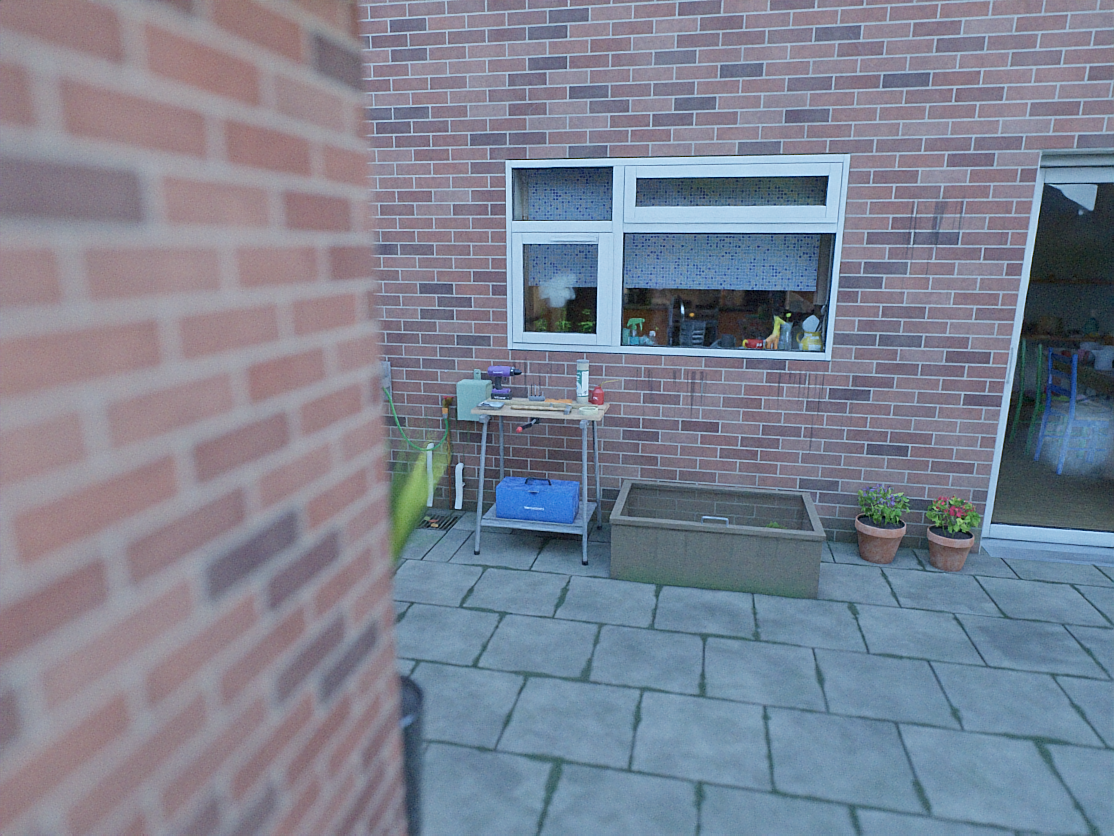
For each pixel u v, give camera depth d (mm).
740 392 4030
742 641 3077
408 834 1666
